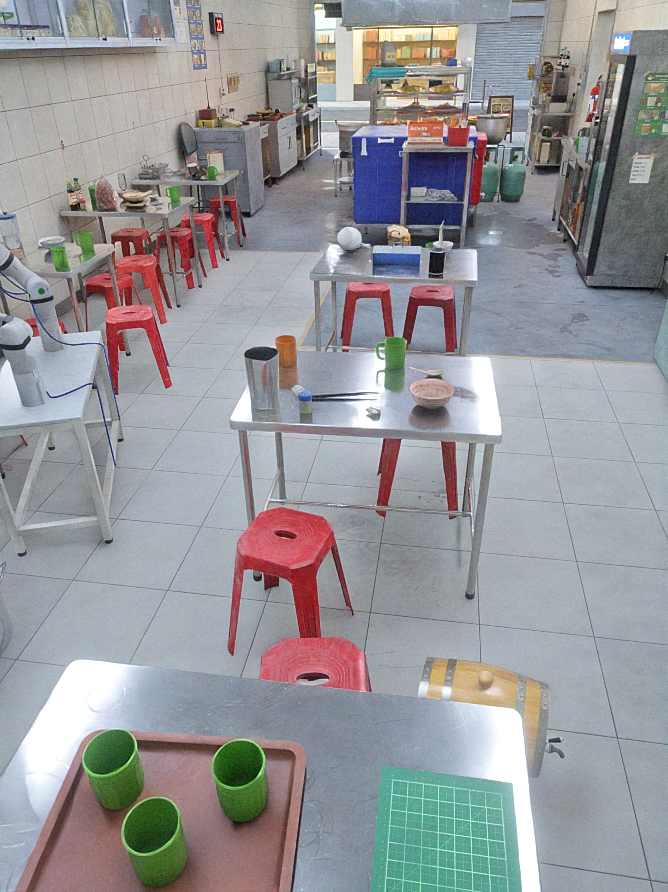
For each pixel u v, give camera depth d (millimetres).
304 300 5391
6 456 3405
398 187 6137
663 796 1815
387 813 1045
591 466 3221
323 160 11855
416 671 2192
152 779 1100
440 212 6193
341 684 1621
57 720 1205
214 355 4466
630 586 2512
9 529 2646
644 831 1736
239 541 2097
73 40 4661
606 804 1799
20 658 2272
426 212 6214
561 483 3102
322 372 2460
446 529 2827
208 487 3130
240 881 963
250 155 7793
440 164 5966
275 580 2521
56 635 2358
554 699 2089
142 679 1279
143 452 3412
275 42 10777
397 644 2292
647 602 2439
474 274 3455
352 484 3129
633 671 2175
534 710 1687
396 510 2620
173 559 2695
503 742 1150
